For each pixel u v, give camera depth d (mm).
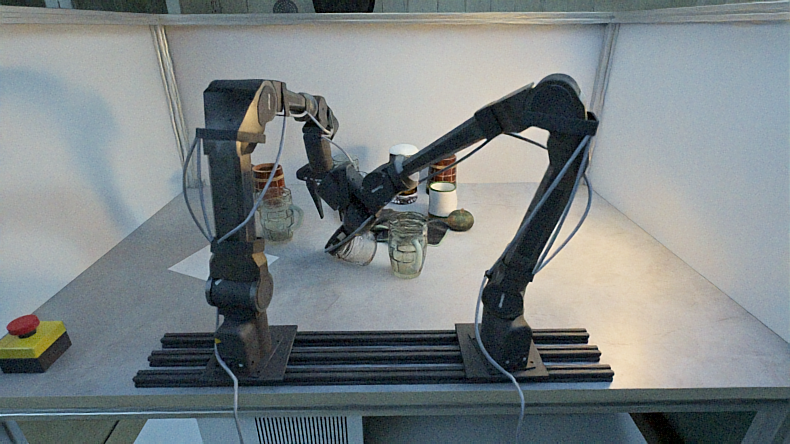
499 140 1425
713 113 895
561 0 1851
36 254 831
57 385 653
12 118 780
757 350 716
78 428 1426
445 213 1180
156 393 638
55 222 879
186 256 1020
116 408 662
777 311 752
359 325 781
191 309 828
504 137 1420
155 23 1215
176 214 1250
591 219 1205
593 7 1872
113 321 795
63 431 1416
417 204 1313
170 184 1348
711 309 820
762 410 681
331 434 1028
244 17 1228
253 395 639
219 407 676
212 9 1805
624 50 1226
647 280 915
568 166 485
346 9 1800
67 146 914
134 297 866
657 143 1081
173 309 828
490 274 620
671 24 1024
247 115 556
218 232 590
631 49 1191
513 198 1355
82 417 669
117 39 1088
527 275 570
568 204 508
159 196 1282
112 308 832
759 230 787
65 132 909
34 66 830
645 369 678
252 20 1237
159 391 641
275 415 673
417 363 689
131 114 1145
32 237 822
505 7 1853
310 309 826
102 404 644
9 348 654
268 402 646
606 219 1205
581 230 1140
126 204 1119
